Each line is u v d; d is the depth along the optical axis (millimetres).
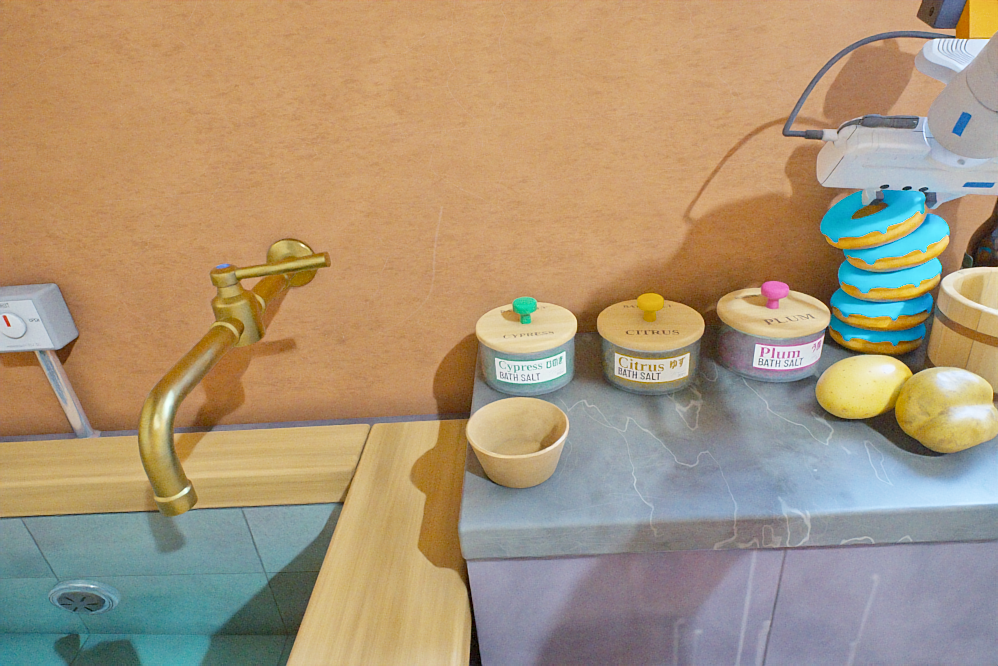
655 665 612
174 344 829
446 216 737
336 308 798
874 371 566
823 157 601
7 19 647
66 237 760
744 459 551
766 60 649
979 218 723
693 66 653
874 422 584
